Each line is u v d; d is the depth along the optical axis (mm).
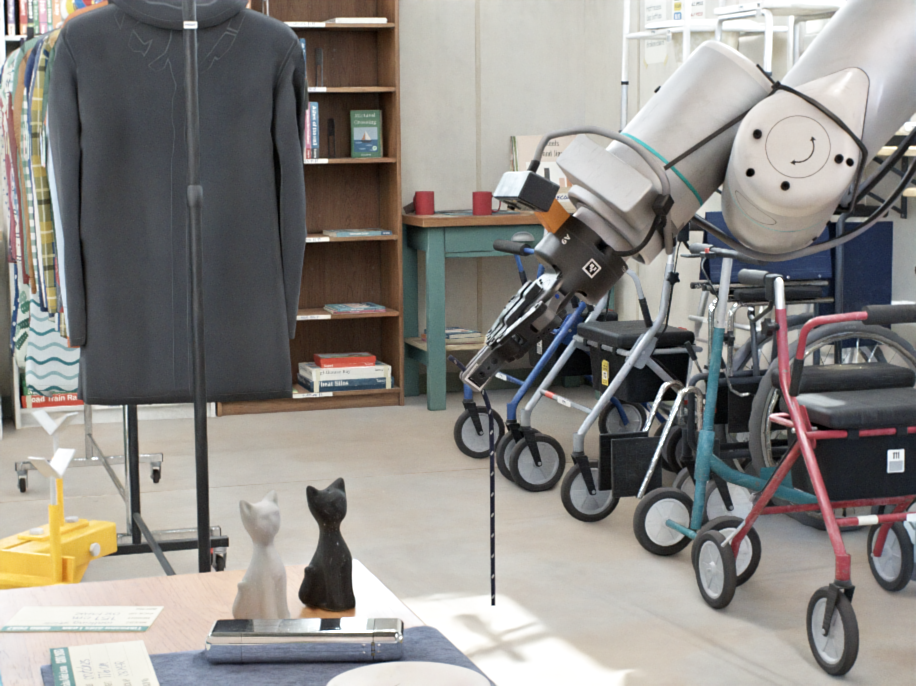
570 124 7746
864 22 1415
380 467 6028
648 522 4723
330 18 7363
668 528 4744
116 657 1401
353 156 7358
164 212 3446
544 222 1550
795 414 3806
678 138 1518
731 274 4904
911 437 3879
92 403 3411
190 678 1350
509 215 7198
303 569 1695
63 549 2959
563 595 4362
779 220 1435
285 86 3453
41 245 3913
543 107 7700
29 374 4765
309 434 6691
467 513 5298
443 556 4770
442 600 4327
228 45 3425
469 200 7648
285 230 3481
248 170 3445
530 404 5553
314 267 7466
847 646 3623
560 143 7546
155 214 3440
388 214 7390
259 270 3473
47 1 6764
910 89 1415
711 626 4081
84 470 6028
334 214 7465
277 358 3502
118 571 4644
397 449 6362
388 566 4668
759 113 1397
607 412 6292
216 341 3463
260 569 1499
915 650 3880
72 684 1334
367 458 6194
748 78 1521
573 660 3832
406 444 6460
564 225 1542
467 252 7192
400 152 7219
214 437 6647
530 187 1487
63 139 3336
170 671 1368
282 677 1350
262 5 7163
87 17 3345
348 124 7438
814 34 5764
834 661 3684
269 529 1494
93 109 3342
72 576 2659
